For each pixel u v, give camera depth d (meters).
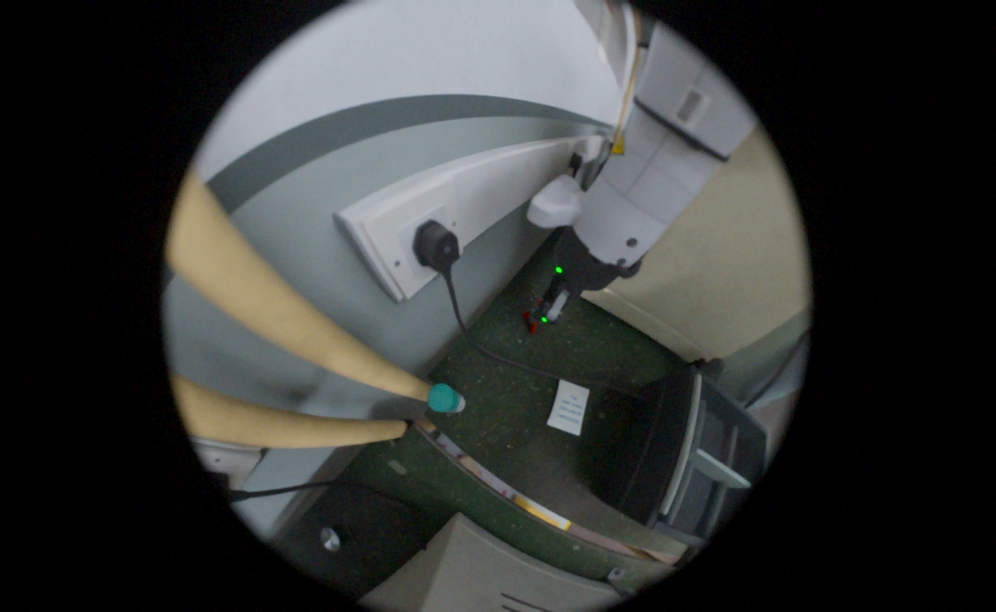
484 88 0.131
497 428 0.238
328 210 0.099
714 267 0.148
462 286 0.322
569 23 0.113
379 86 0.072
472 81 0.117
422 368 0.346
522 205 0.354
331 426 0.111
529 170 0.237
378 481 0.184
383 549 0.119
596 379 0.273
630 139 0.073
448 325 0.351
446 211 0.147
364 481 0.180
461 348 0.314
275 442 0.059
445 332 0.355
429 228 0.131
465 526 0.134
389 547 0.123
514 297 0.378
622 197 0.094
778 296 0.080
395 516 0.155
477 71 0.112
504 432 0.234
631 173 0.082
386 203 0.108
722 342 0.180
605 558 0.101
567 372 0.284
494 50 0.103
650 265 0.219
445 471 0.201
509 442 0.226
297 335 0.062
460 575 0.062
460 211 0.172
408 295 0.161
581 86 0.266
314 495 0.184
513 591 0.055
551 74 0.180
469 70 0.107
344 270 0.133
